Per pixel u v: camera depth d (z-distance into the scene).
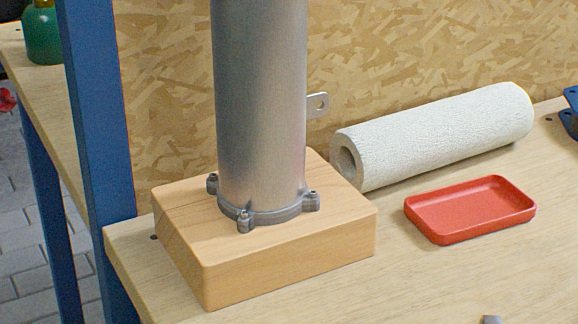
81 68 0.677
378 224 0.764
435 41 0.866
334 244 0.689
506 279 0.694
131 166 0.752
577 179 0.834
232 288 0.654
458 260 0.717
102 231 0.765
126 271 0.702
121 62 0.697
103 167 0.733
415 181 0.830
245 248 0.650
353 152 0.779
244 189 0.663
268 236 0.664
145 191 0.773
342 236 0.689
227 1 0.582
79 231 2.218
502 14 0.896
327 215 0.690
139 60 0.704
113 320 0.824
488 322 0.639
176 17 0.702
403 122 0.802
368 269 0.705
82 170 0.758
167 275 0.696
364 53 0.825
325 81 0.818
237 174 0.658
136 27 0.688
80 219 2.263
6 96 2.811
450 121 0.818
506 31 0.912
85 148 0.716
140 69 0.709
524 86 0.972
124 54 0.695
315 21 0.777
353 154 0.780
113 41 0.680
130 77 0.708
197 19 0.713
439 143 0.808
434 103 0.839
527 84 0.973
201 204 0.704
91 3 0.655
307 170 0.754
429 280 0.692
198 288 0.656
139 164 0.755
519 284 0.688
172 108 0.744
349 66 0.824
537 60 0.962
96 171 0.731
